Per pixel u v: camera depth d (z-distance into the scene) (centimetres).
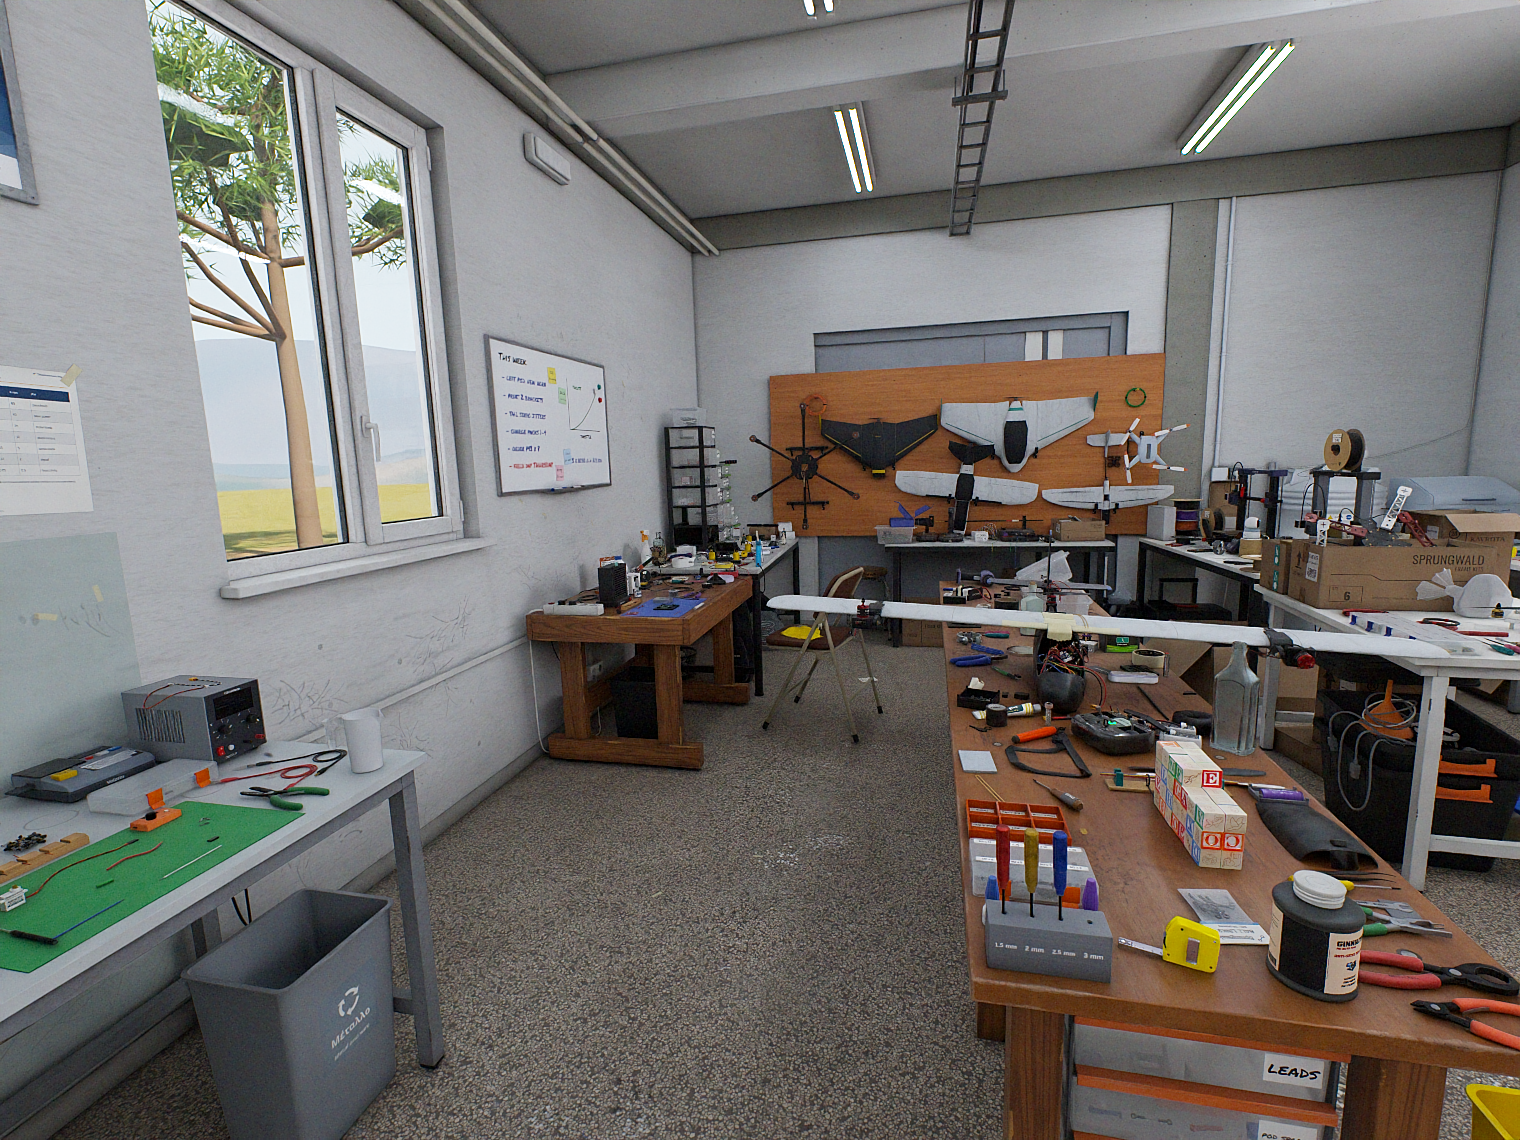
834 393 540.9
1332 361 467.8
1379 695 264.3
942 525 537.6
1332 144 445.8
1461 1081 153.5
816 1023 174.7
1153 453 480.0
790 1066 162.6
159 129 171.2
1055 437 504.4
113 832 126.4
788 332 545.7
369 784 142.6
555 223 352.3
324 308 229.5
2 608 142.7
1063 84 362.5
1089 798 134.0
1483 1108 102.0
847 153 414.2
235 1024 137.2
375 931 154.5
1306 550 275.5
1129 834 121.1
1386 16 273.5
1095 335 502.9
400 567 250.3
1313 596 269.8
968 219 475.7
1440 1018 80.7
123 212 163.7
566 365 361.0
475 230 290.4
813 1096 154.7
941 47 298.8
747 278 546.5
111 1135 150.7
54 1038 151.7
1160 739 155.0
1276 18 272.6
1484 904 211.4
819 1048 167.3
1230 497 432.1
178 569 176.2
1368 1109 93.1
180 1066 167.7
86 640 157.0
